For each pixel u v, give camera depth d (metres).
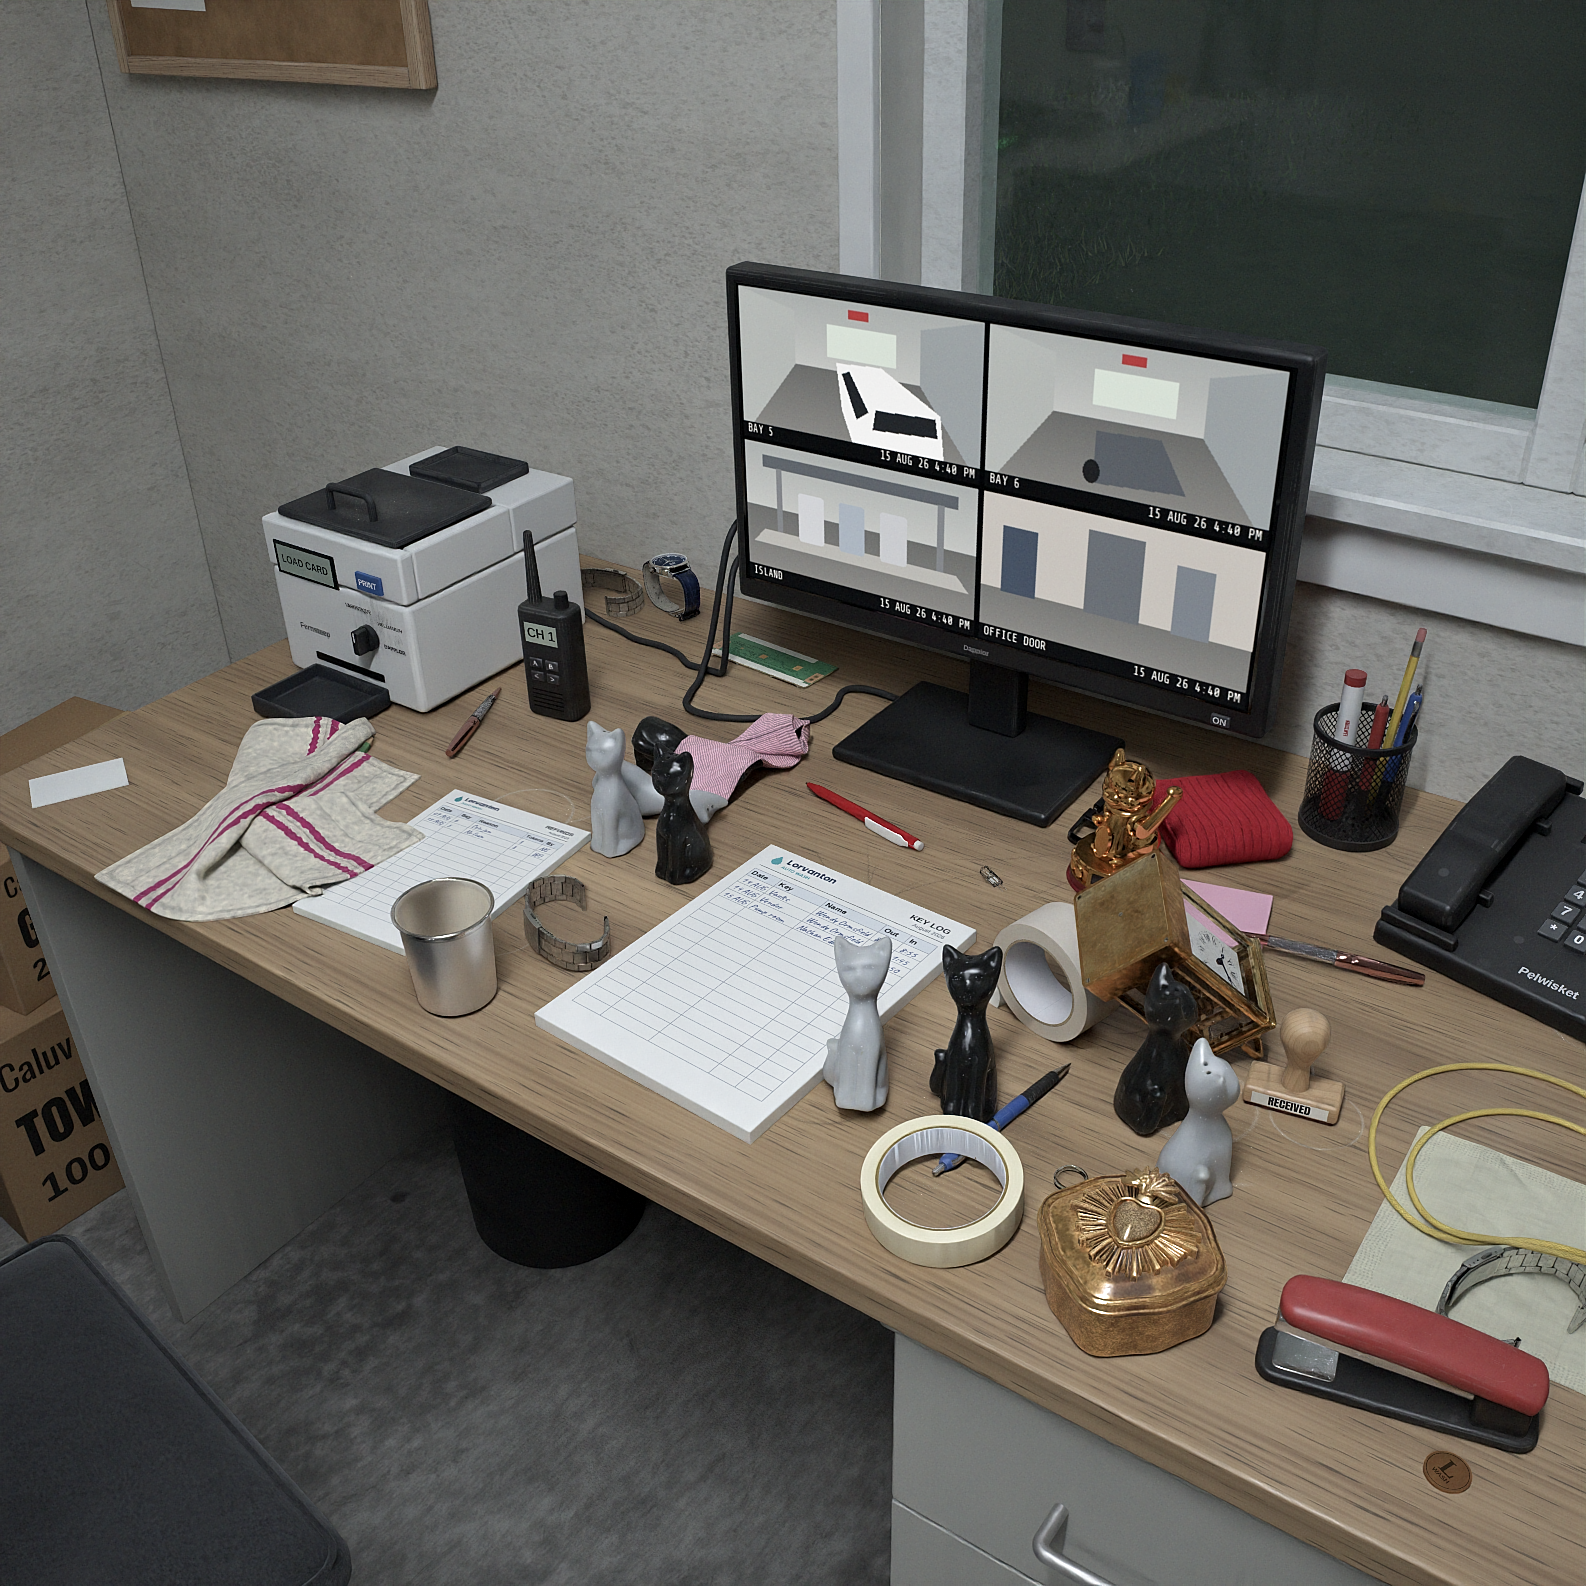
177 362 2.172
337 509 1.509
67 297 2.045
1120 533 1.231
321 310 1.942
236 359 2.089
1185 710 1.270
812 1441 1.668
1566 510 1.219
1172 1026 0.971
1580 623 1.211
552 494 1.573
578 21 1.522
